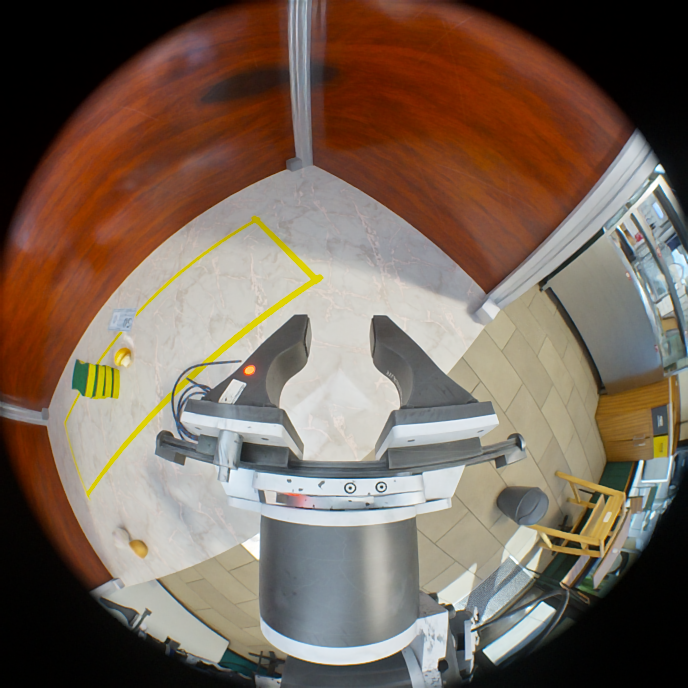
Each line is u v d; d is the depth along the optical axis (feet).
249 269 1.312
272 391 0.317
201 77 0.386
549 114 0.236
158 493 0.798
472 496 3.139
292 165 1.646
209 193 1.392
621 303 2.309
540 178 0.544
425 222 1.399
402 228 1.508
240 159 1.316
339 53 0.507
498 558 2.508
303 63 0.645
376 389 1.126
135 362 1.052
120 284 1.234
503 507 2.738
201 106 0.628
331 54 0.530
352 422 1.067
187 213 1.378
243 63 0.455
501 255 1.073
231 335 1.166
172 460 0.212
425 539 2.843
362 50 0.438
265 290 1.268
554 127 0.273
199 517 0.800
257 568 2.409
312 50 0.518
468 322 1.289
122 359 0.947
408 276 1.362
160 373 1.053
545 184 0.544
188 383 1.057
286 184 1.642
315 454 1.004
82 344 1.017
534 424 3.628
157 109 0.394
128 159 0.546
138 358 1.063
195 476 0.889
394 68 0.504
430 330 1.251
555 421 3.653
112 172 0.506
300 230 1.439
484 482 3.231
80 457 0.678
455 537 2.832
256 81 0.681
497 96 0.350
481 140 0.634
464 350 1.226
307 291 1.280
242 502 0.189
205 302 1.222
